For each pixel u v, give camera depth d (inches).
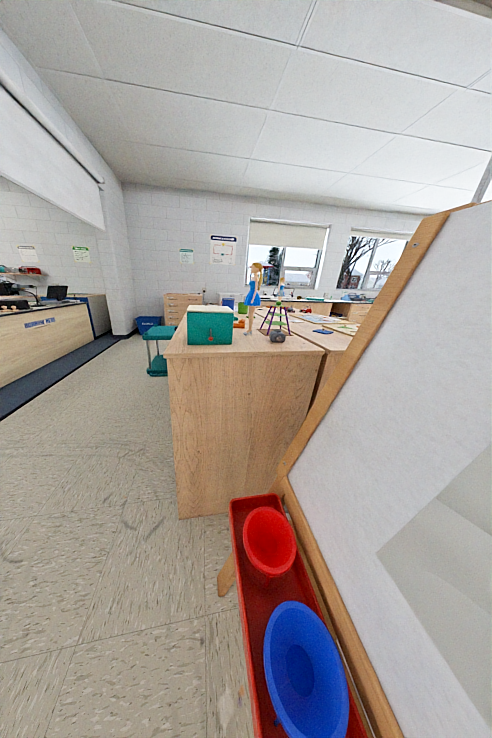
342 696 7.10
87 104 59.17
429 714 5.96
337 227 128.99
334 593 9.22
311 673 8.52
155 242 116.71
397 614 7.20
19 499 29.07
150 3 36.39
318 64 46.52
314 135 68.01
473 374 6.97
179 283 127.64
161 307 131.81
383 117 60.05
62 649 17.37
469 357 7.18
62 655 17.10
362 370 11.20
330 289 145.17
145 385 62.81
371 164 82.48
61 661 16.82
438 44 40.90
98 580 21.46
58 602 19.90
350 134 67.03
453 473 6.80
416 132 65.23
